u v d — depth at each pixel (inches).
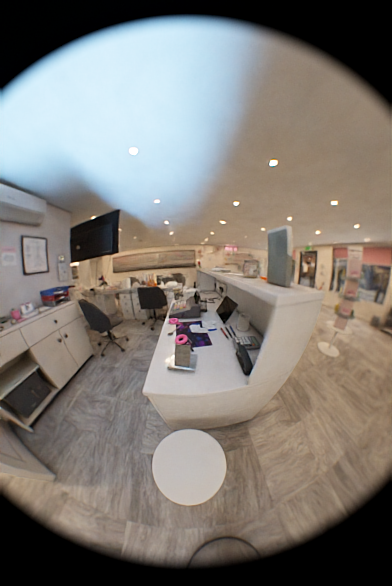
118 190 35.92
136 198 47.32
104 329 44.62
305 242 101.13
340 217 25.99
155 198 51.19
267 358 10.34
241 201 52.82
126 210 58.35
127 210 58.71
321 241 76.81
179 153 21.34
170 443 8.78
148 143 15.54
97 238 49.34
